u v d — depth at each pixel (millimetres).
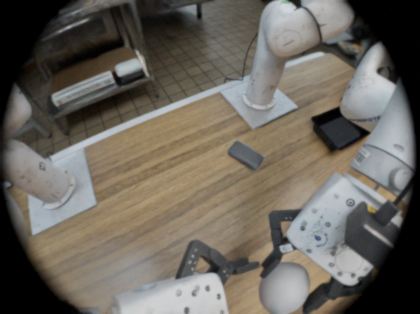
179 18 2631
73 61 1573
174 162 530
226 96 659
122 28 1562
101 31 1000
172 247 414
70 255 395
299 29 337
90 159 535
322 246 181
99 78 1313
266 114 613
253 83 568
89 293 355
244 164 514
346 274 167
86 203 454
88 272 379
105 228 433
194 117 620
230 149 522
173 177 505
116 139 573
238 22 2546
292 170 516
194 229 435
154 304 126
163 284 148
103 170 516
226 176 507
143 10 2106
